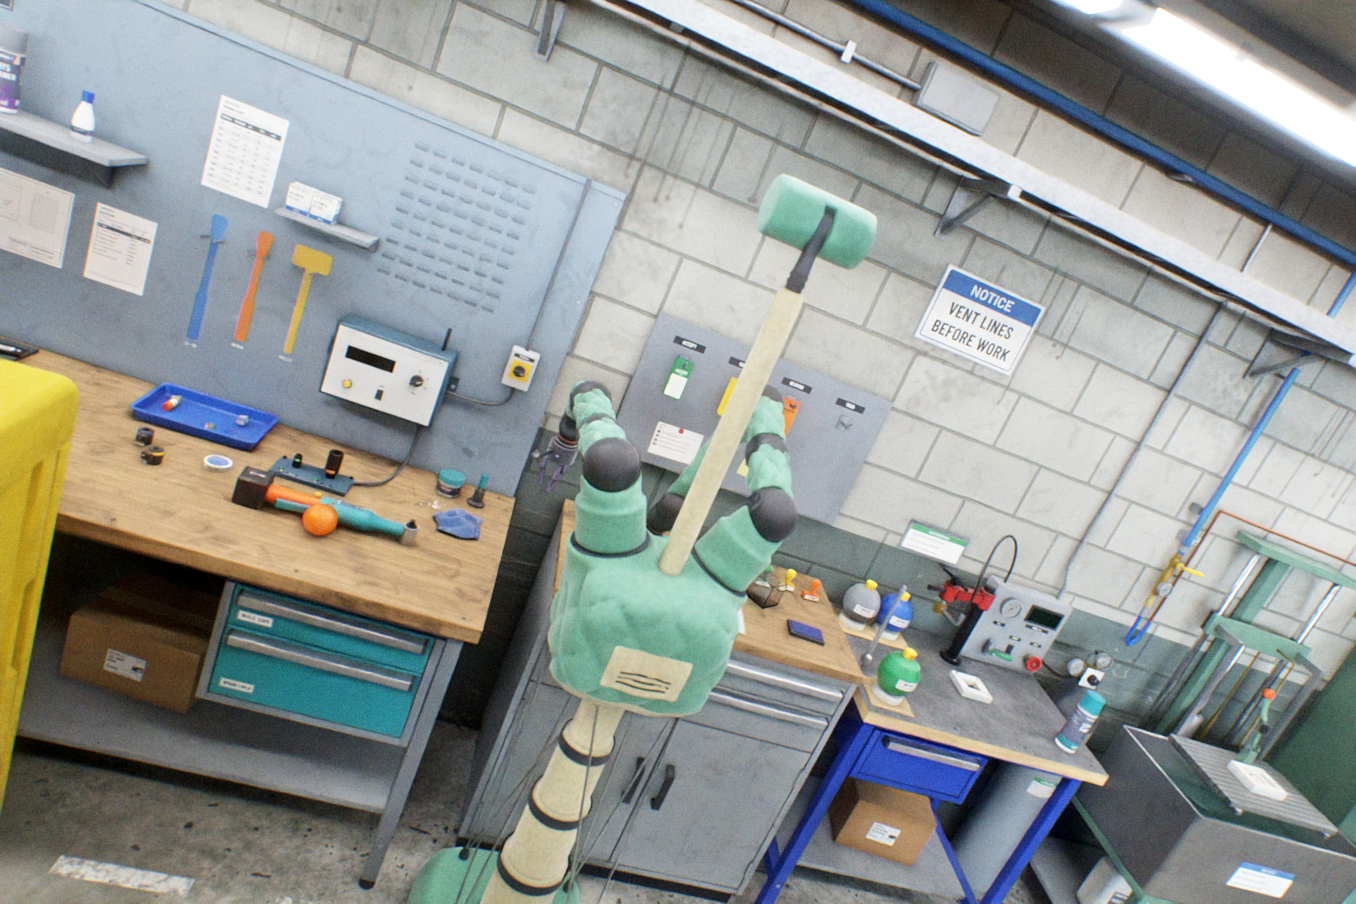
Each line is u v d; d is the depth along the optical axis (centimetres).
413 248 231.5
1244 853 270.3
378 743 244.4
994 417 275.4
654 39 223.1
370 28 213.4
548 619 217.4
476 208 230.3
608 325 248.5
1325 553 310.1
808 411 263.8
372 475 238.9
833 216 151.7
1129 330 270.8
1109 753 304.1
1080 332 268.8
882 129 227.2
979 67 236.3
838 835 284.2
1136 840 280.8
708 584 173.1
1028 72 238.5
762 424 196.9
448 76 219.7
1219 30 173.6
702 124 232.2
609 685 164.9
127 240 221.4
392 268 232.9
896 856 287.4
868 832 284.0
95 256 221.7
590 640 161.3
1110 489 291.0
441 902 205.9
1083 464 286.1
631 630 161.3
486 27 216.9
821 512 276.8
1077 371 273.5
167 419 215.1
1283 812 277.8
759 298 251.5
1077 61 239.1
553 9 202.0
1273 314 262.6
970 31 232.6
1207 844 266.5
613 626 159.9
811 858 273.5
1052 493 288.5
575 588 166.1
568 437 235.7
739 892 259.8
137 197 218.1
